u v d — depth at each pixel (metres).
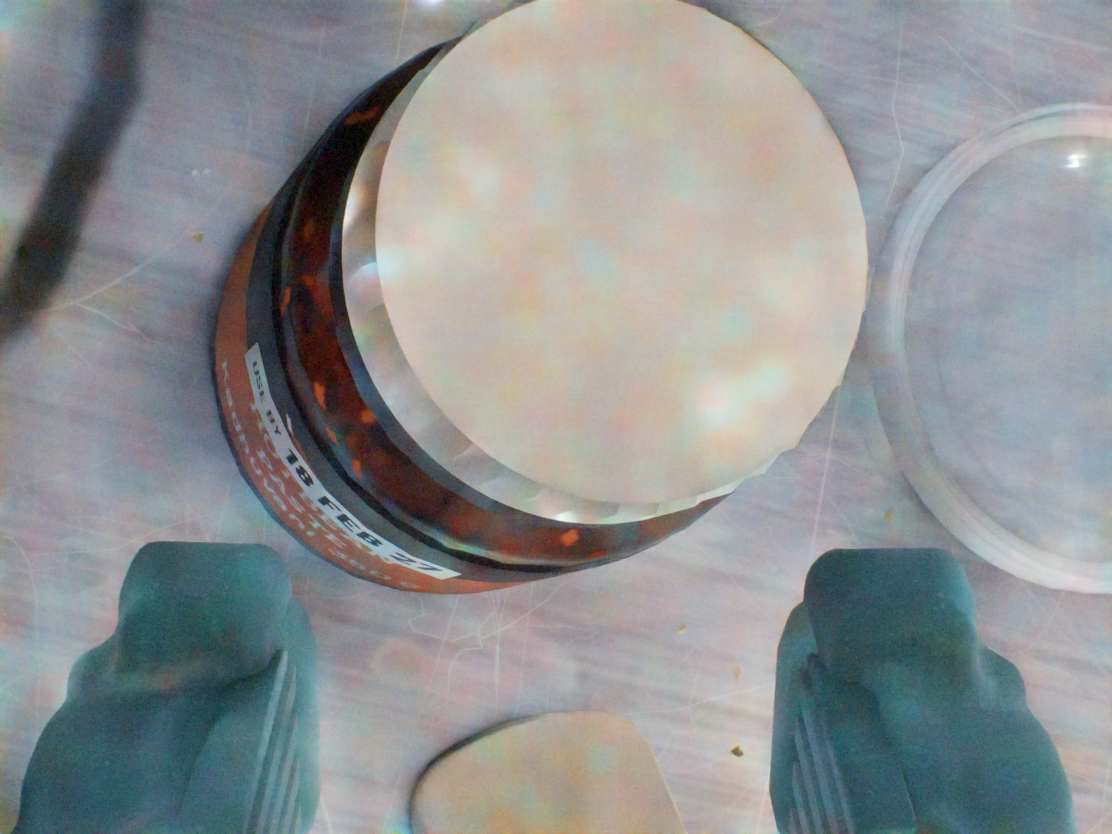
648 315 0.302
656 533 0.331
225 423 0.386
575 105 0.303
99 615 0.387
